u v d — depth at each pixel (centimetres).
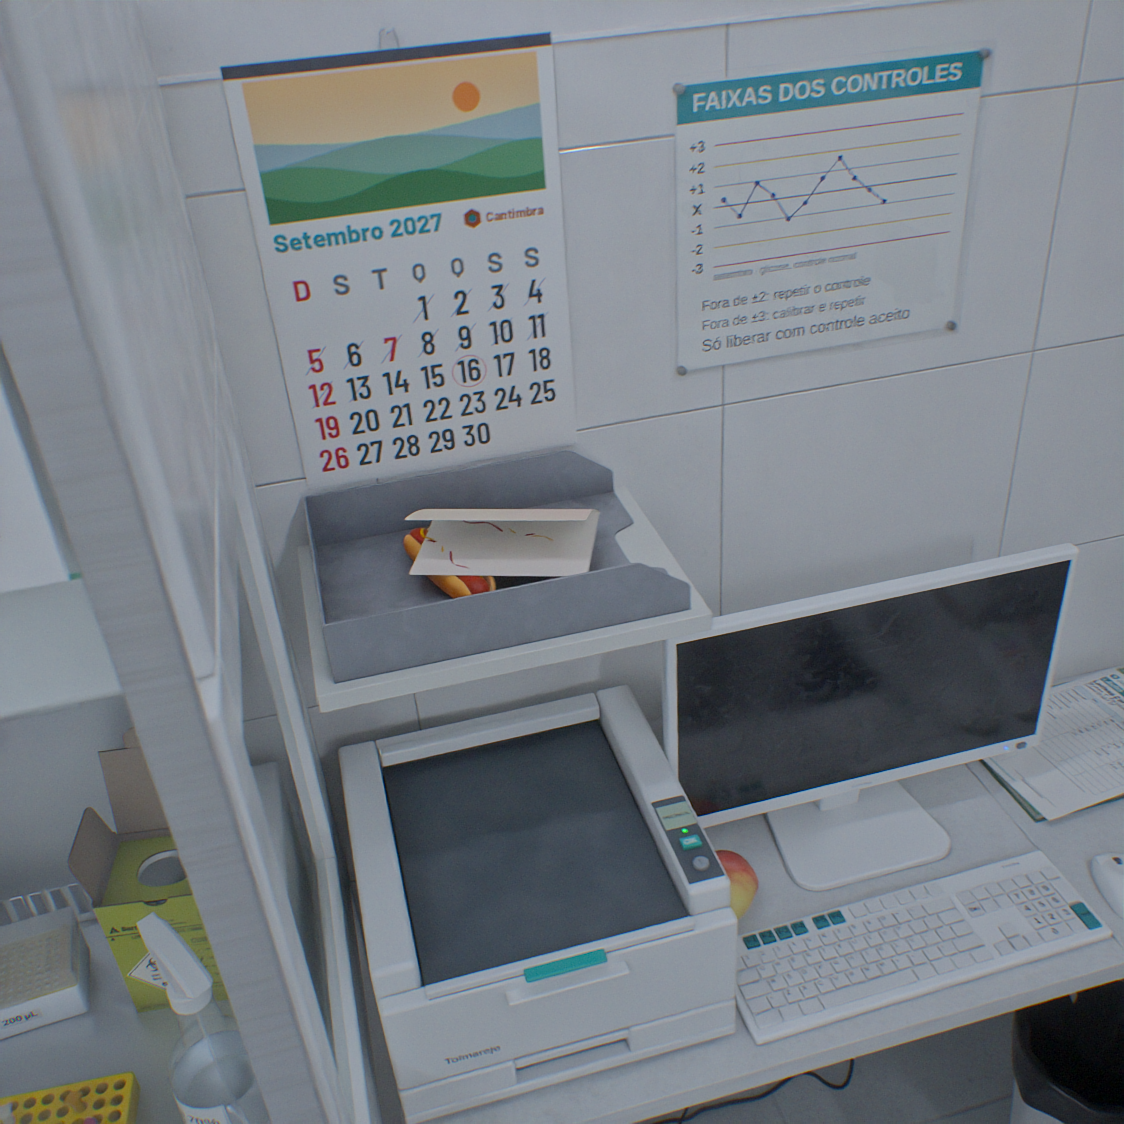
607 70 107.8
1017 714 140.2
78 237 45.7
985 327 133.6
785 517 140.2
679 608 109.0
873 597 124.2
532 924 112.3
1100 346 139.4
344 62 101.2
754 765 132.6
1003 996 123.7
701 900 111.6
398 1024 105.9
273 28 98.9
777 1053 119.6
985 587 127.8
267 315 111.1
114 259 50.4
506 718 135.5
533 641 106.5
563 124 109.2
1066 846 141.1
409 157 106.8
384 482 122.2
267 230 106.8
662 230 117.2
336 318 112.7
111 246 50.3
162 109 92.0
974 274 129.6
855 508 142.3
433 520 120.8
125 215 56.9
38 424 44.4
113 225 52.1
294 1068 67.5
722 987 116.0
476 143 107.7
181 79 98.7
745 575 143.2
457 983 105.8
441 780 130.8
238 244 107.1
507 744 135.4
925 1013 122.5
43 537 46.4
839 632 125.4
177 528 53.8
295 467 120.0
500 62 104.6
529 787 128.9
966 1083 196.2
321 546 123.8
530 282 116.1
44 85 42.9
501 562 112.7
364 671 103.2
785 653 124.9
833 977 125.1
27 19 41.8
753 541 140.8
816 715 131.1
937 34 114.3
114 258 50.4
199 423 72.6
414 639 102.9
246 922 60.6
